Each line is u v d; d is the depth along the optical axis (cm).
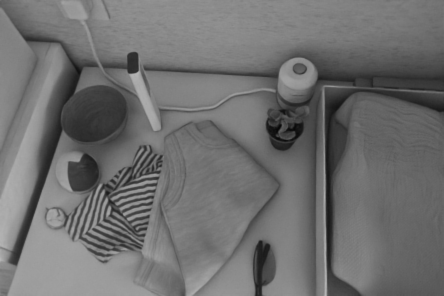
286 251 61.8
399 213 58.0
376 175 57.1
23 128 66.8
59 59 75.5
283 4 62.6
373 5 60.8
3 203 61.9
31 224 66.3
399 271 55.0
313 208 64.7
